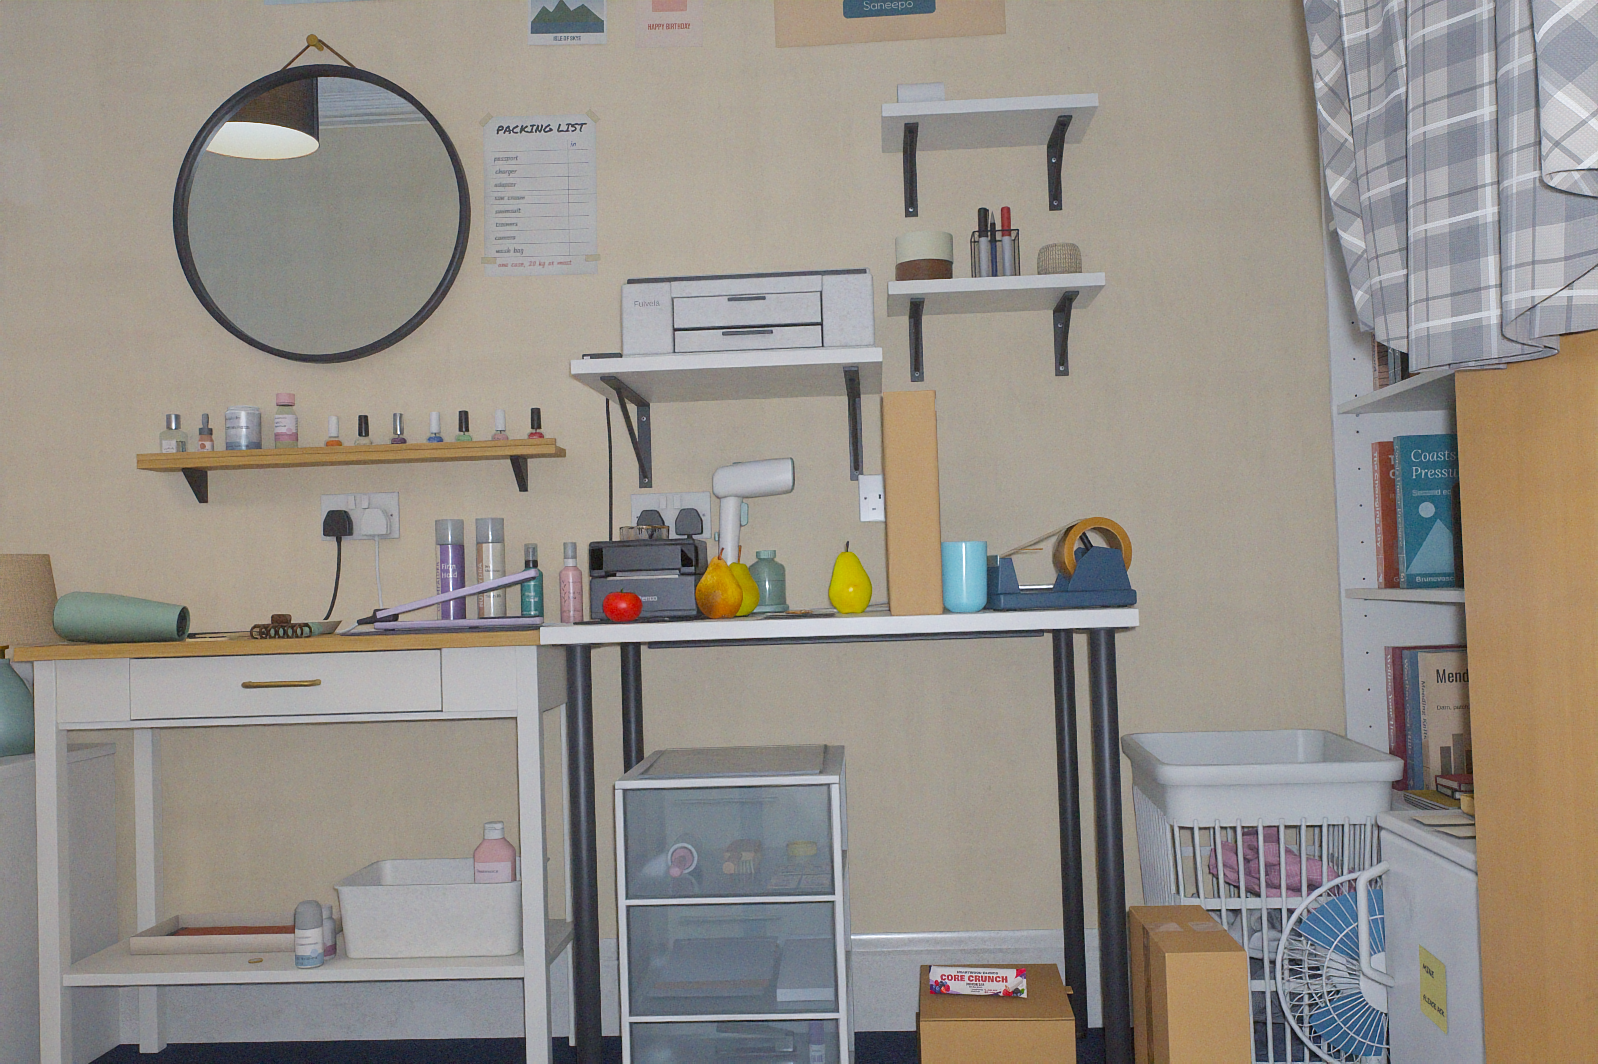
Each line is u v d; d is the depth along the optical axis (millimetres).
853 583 2289
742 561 2640
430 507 2673
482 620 2367
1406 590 2233
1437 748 2329
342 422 2686
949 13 2646
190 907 2675
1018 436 2621
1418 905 1649
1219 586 2595
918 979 2585
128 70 2725
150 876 2605
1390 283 1263
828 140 2653
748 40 2666
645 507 2643
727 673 2636
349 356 2657
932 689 2616
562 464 2662
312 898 2664
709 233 2660
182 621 2376
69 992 2323
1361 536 2529
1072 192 2628
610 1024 2611
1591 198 894
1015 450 2620
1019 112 2440
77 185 2724
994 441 2623
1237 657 2590
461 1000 2626
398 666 2286
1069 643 2522
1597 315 976
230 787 2677
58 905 2301
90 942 2568
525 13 2689
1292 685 2583
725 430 2648
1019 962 2577
